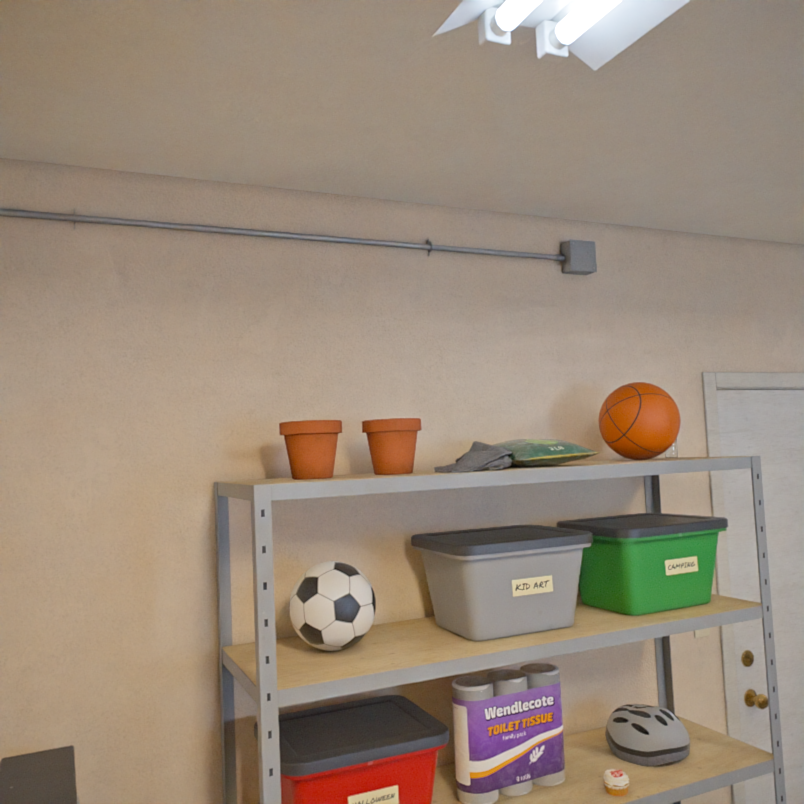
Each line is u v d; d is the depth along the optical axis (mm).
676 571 2123
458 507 2289
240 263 2069
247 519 2023
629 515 2433
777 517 2846
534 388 2437
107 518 1879
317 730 1839
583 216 2525
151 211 1982
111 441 1897
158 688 1898
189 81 1516
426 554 2077
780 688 2784
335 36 1376
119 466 1900
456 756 1969
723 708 2662
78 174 1914
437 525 2255
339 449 2146
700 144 1954
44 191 1878
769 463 2851
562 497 2449
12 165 1853
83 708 1824
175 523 1946
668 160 2056
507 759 1968
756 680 2738
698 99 1696
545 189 2244
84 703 1826
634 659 2518
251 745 1981
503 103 1673
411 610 2199
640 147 1957
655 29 1400
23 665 1779
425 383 2276
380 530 2178
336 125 1747
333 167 2000
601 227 2604
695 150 1993
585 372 2527
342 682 1633
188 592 1946
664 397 2225
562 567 1982
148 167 1945
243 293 2066
